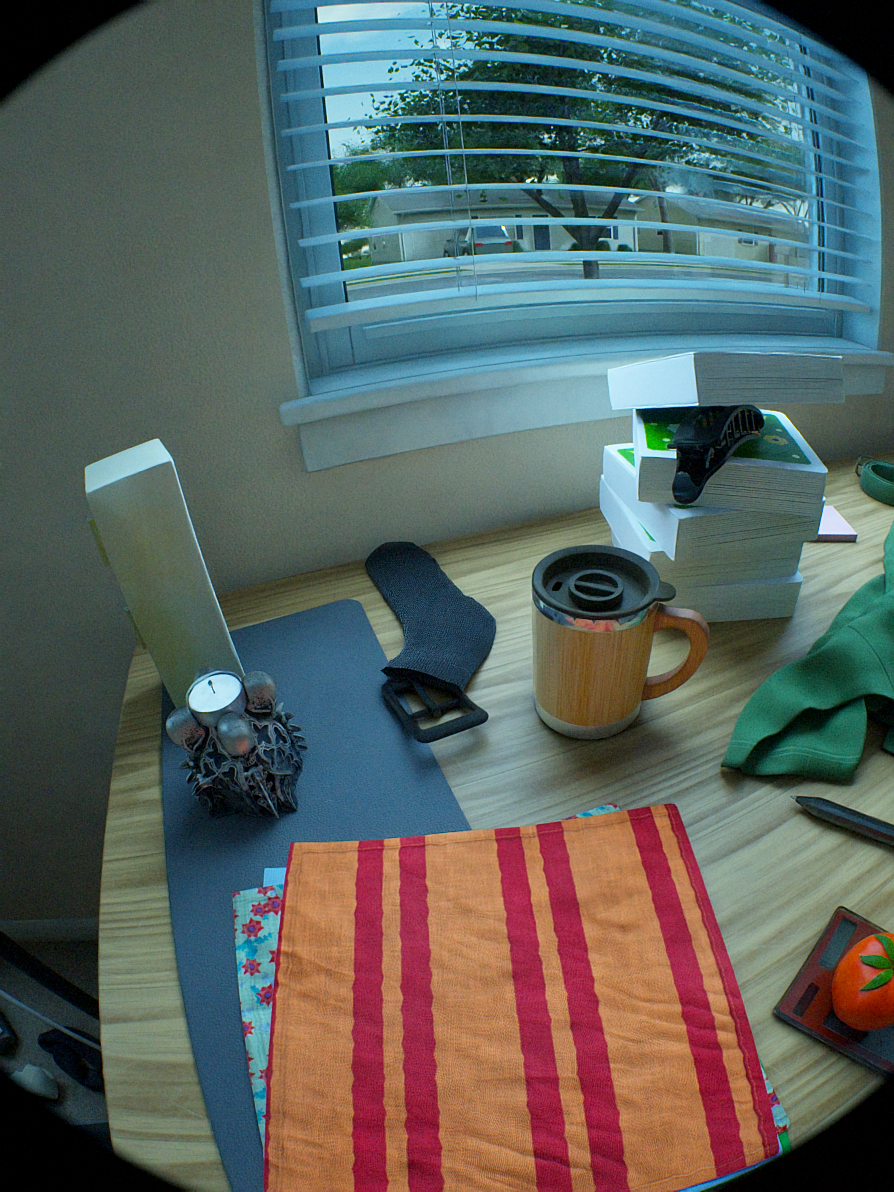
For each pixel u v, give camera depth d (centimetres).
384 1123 18.9
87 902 87.2
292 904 30.4
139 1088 19.3
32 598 57.2
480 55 44.6
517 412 63.3
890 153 55.3
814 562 56.1
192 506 58.9
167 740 42.9
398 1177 16.1
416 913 29.7
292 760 38.9
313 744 42.1
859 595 45.6
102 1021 22.7
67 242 40.2
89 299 44.2
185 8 29.9
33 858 77.6
